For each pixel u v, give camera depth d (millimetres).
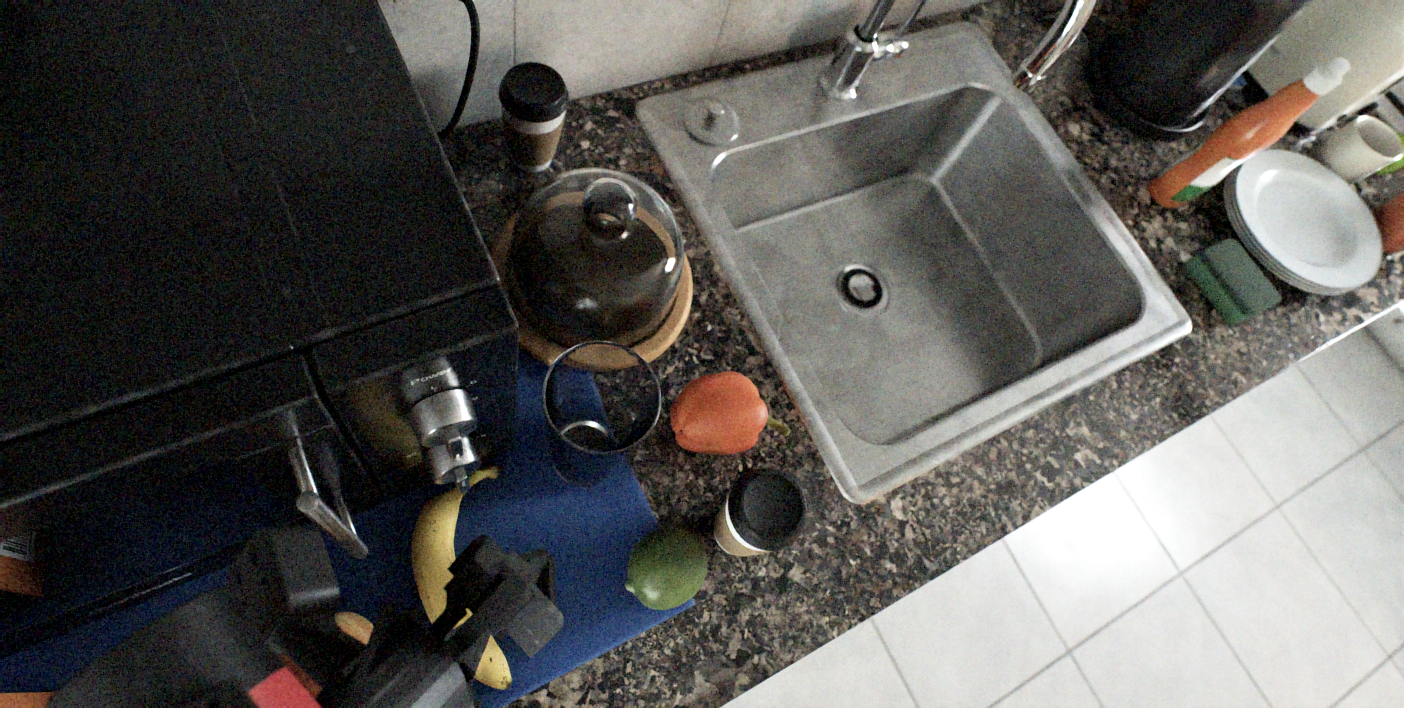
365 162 450
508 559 343
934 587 1677
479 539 365
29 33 435
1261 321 941
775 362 759
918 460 752
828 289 1022
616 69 829
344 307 412
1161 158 1021
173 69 446
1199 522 1903
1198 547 1873
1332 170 1034
